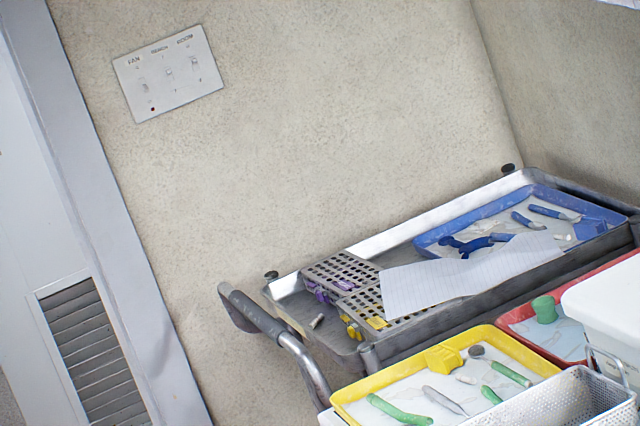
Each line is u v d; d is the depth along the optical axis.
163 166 3.028
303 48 3.067
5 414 4.387
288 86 3.071
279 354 3.155
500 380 2.314
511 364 2.349
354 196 3.146
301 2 3.051
